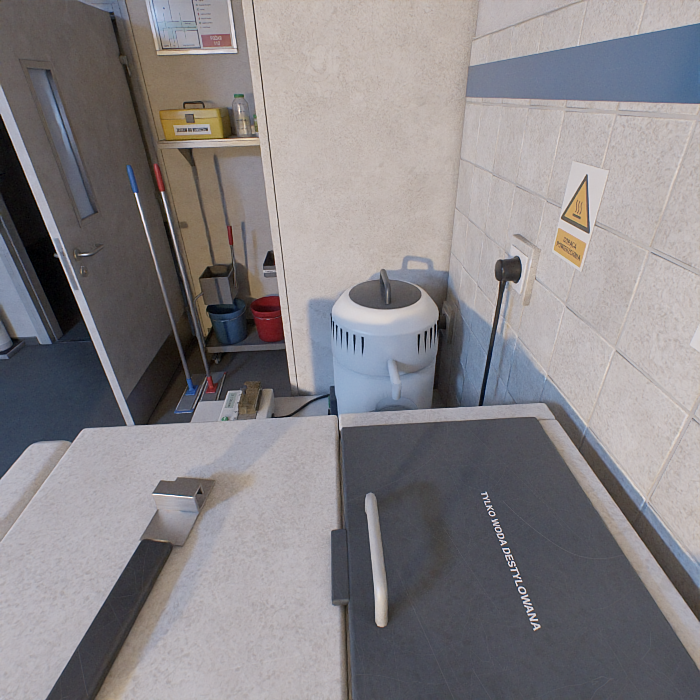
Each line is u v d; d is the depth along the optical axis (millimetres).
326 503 386
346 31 757
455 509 368
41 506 392
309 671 274
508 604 299
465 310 886
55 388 2772
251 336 3068
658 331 355
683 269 327
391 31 760
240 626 299
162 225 2806
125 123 2363
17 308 3125
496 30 656
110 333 2100
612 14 392
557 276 512
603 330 429
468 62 791
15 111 1534
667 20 330
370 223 939
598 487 393
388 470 408
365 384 851
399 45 772
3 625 304
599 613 292
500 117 660
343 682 269
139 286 2435
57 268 4770
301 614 305
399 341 792
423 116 834
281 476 415
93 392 2722
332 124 834
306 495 395
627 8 373
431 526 354
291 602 312
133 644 291
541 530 348
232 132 2580
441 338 1106
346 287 1017
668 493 353
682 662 266
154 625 301
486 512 364
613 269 409
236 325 2916
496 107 672
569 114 470
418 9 746
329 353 1113
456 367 976
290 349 1102
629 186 381
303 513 378
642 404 378
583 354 466
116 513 383
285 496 394
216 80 2448
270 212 918
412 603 301
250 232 2917
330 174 882
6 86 1497
